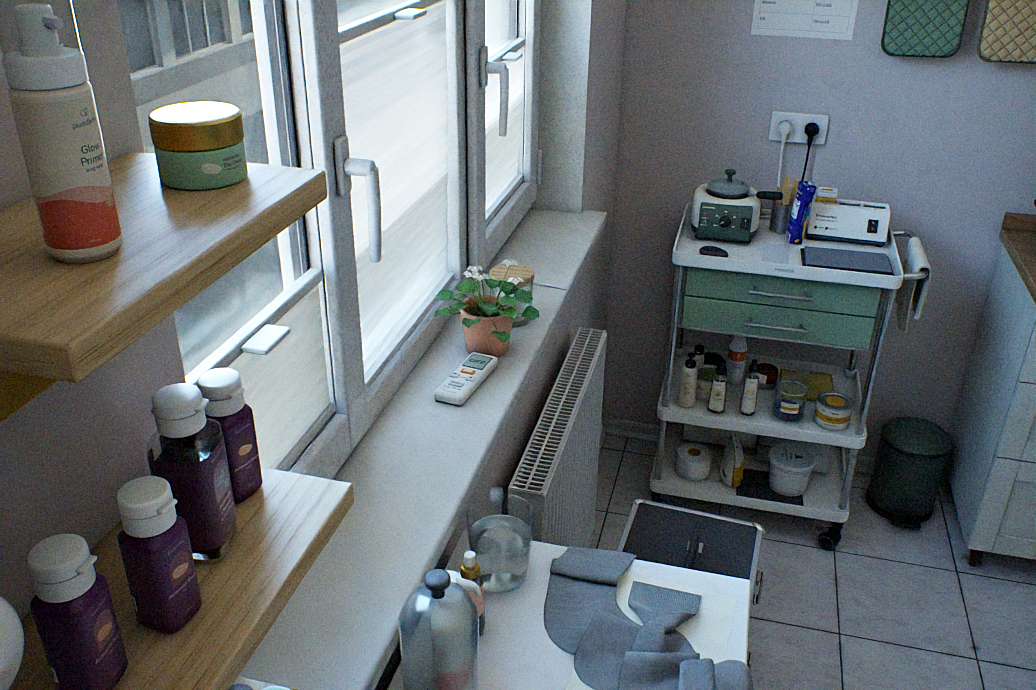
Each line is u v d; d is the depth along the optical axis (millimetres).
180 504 556
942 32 2314
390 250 1439
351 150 1237
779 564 2586
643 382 3051
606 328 2994
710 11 2477
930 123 2465
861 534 2705
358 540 1175
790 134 2560
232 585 564
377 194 1119
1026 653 2307
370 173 1105
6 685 348
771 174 2634
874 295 2282
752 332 2410
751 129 2591
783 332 2388
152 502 489
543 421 1890
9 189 488
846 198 2611
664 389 2542
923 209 2572
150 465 546
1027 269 2281
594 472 2381
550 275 1914
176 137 496
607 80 2371
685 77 2572
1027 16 2252
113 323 376
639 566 1344
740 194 2451
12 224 463
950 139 2471
